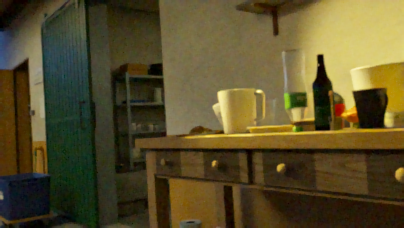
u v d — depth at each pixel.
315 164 1.092
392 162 0.921
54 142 4.505
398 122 1.070
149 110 5.759
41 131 5.141
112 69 5.436
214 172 1.444
